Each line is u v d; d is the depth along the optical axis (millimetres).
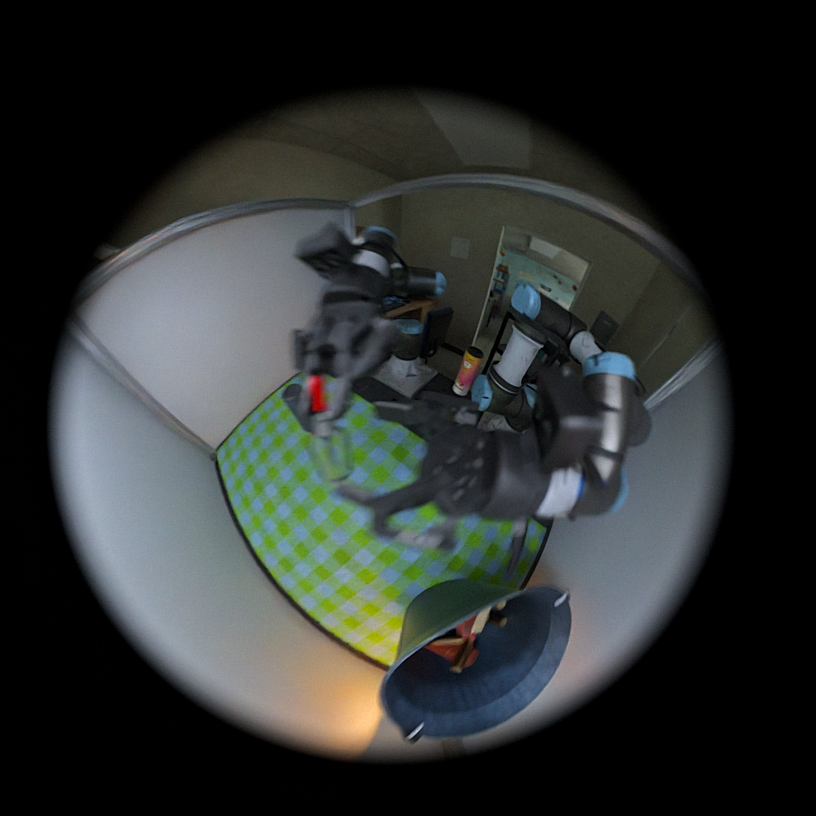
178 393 200
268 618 97
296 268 319
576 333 120
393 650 120
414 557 301
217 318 220
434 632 74
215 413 372
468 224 661
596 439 61
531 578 202
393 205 678
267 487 374
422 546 82
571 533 190
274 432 478
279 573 234
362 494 113
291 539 300
